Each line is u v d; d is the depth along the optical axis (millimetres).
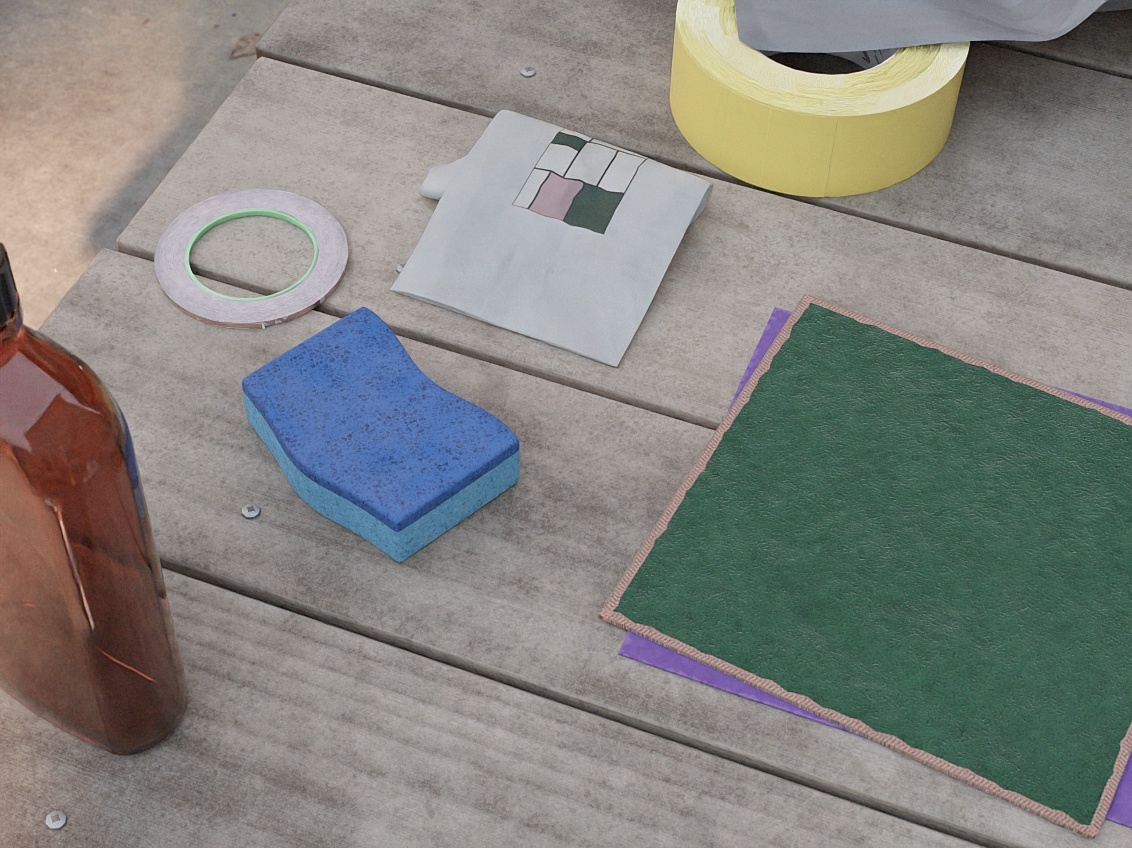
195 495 765
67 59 2199
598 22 969
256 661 714
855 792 686
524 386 807
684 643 719
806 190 884
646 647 720
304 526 756
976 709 703
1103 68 957
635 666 716
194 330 824
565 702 713
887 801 683
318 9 971
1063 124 925
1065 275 857
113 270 847
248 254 855
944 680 711
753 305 841
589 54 952
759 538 752
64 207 2038
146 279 843
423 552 749
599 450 785
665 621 726
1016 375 812
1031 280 854
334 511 749
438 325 829
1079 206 887
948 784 686
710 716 703
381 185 886
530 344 823
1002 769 687
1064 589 739
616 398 810
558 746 693
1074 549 752
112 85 2171
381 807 675
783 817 676
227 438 785
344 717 699
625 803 678
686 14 896
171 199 877
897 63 875
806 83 865
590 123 918
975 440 788
